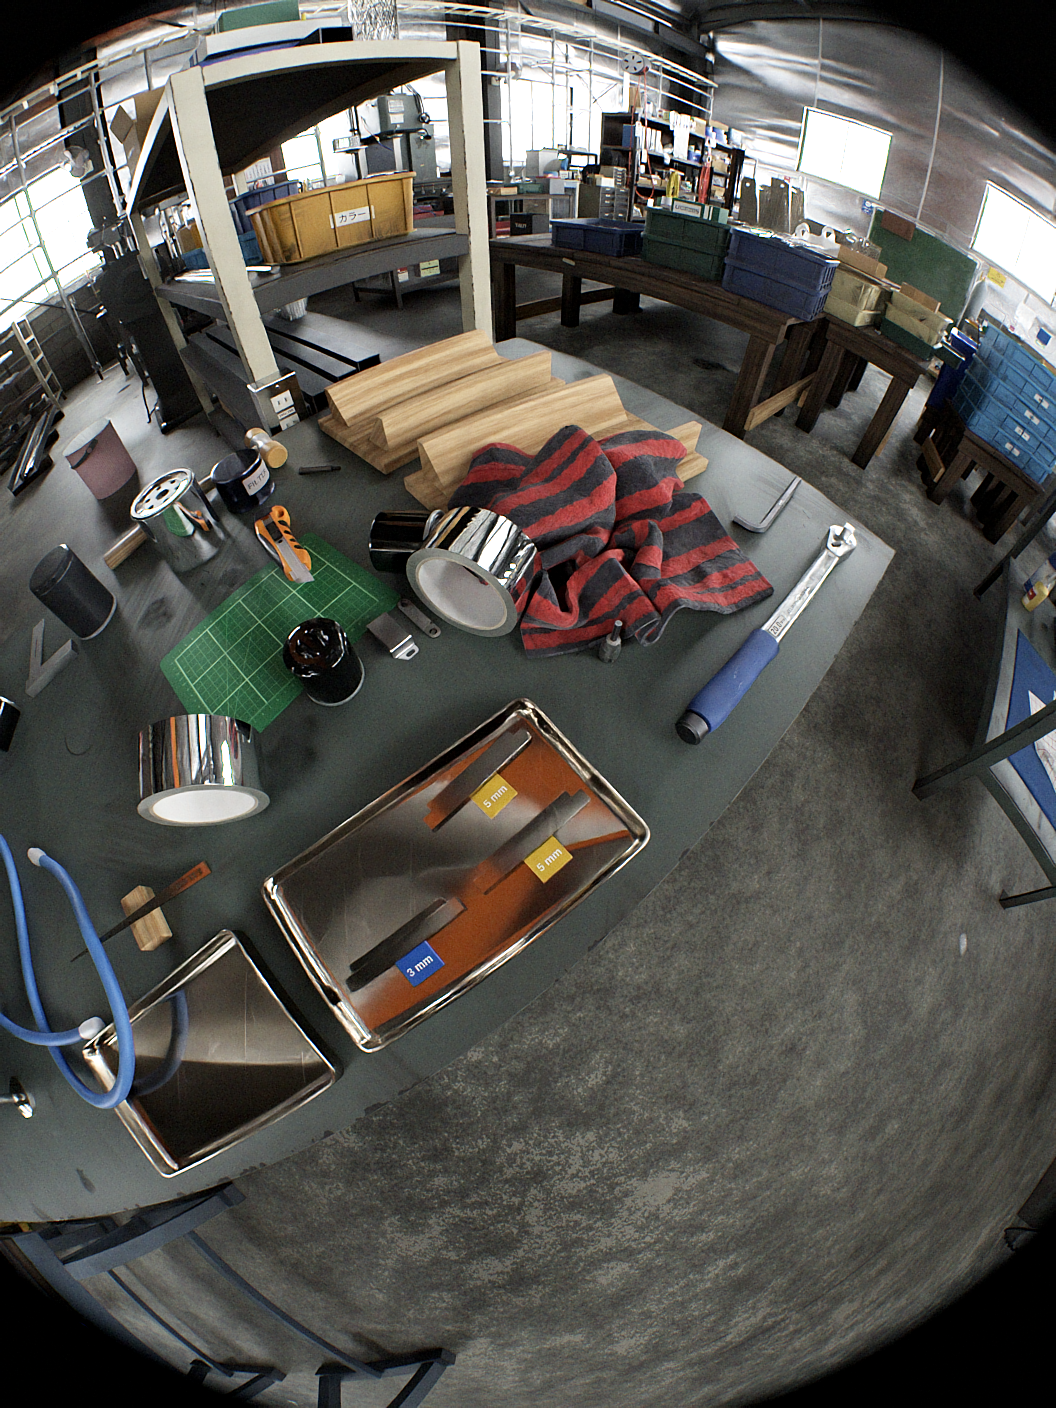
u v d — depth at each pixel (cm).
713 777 35.6
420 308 259.8
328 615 44.2
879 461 167.7
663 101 381.5
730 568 45.5
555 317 239.9
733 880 86.1
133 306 119.2
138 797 25.4
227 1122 21.0
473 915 30.8
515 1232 47.9
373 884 31.9
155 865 32.0
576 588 41.5
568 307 217.6
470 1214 50.8
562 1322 29.0
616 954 80.4
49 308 229.3
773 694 39.1
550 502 40.8
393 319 249.3
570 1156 58.5
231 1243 36.6
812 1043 65.5
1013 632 86.0
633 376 192.5
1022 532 153.7
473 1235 47.4
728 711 35.7
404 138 286.8
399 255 57.1
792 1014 69.8
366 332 112.1
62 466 201.8
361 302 283.5
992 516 139.2
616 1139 60.0
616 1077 67.4
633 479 43.8
